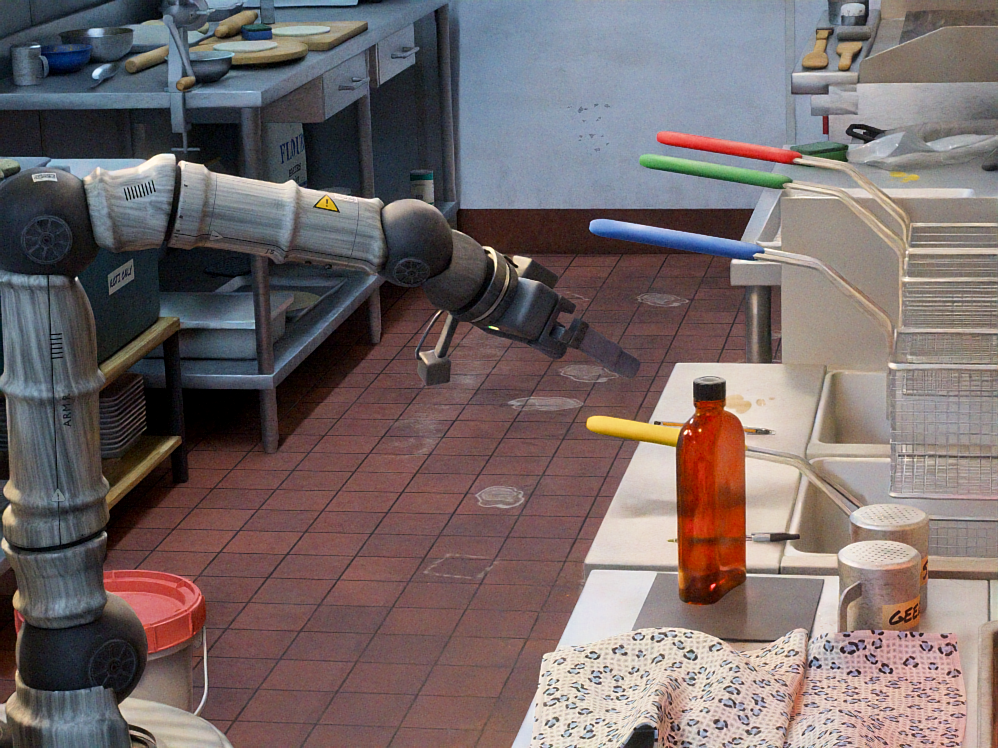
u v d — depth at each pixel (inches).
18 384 83.36
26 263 81.74
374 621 196.06
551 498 225.15
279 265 288.97
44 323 82.53
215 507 226.28
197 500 228.54
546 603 198.58
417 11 295.89
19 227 81.26
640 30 317.95
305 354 251.63
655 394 258.11
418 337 285.76
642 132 321.27
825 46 237.05
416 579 205.28
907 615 87.88
